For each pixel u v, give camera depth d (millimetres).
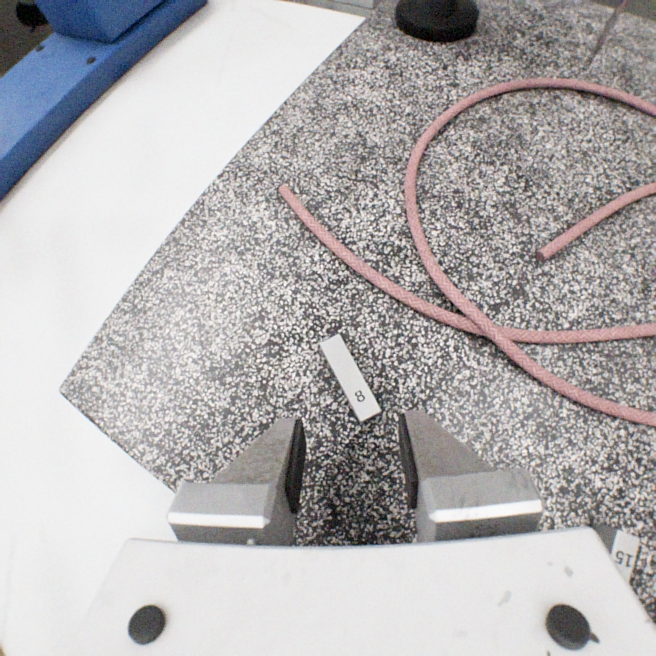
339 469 139
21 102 324
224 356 159
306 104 207
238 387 153
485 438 137
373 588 54
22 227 300
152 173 301
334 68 217
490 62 209
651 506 120
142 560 62
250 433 147
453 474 80
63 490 217
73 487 217
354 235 172
